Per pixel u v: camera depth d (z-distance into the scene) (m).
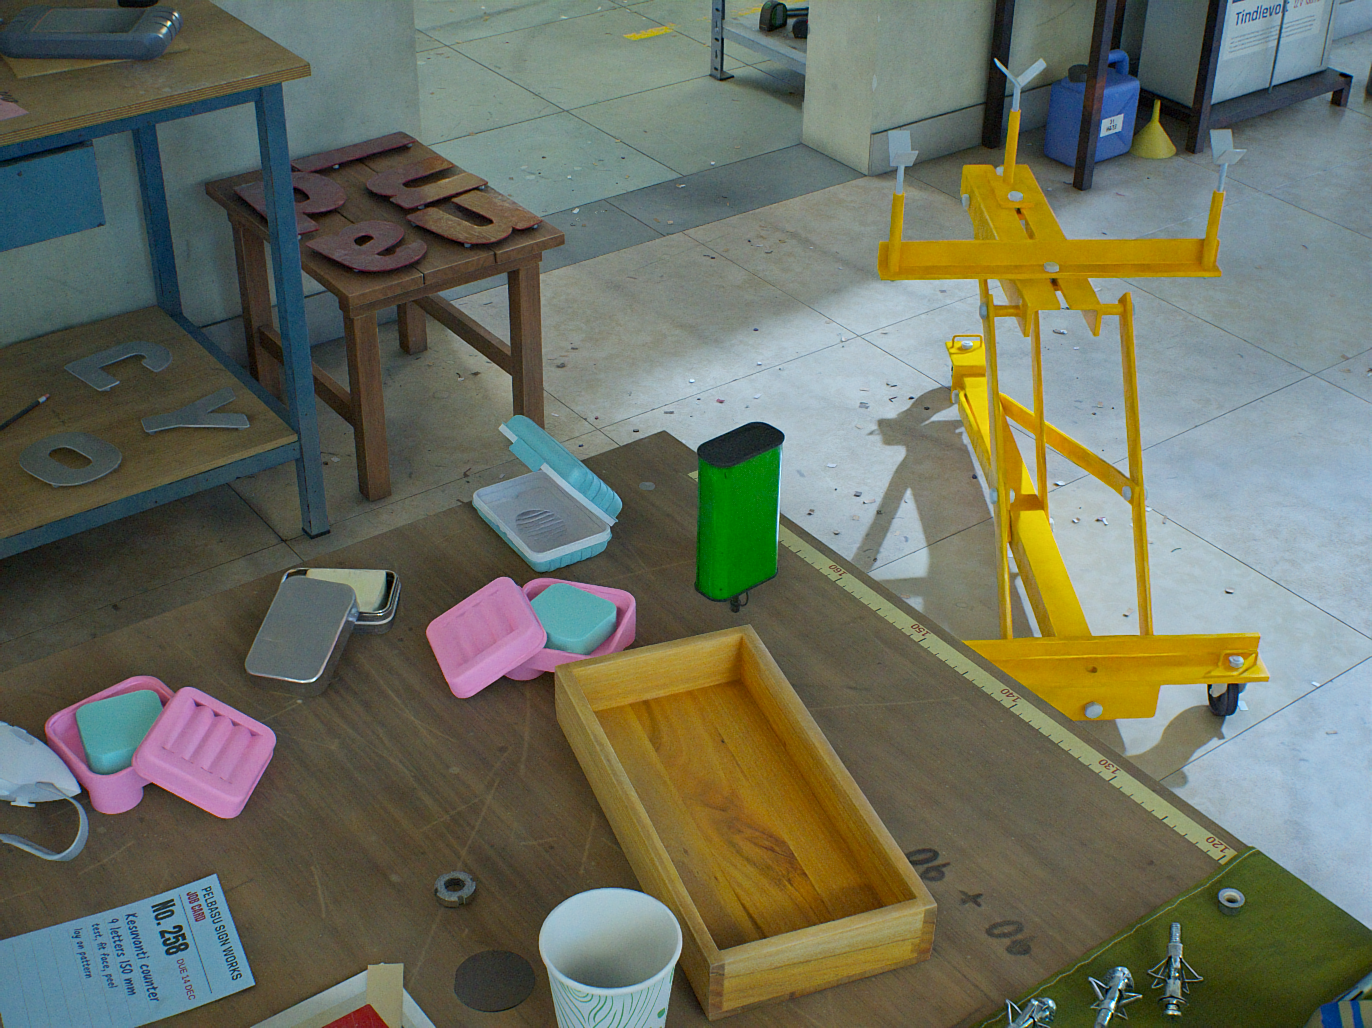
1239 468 3.216
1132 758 2.579
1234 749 2.598
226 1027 1.133
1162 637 2.598
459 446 3.233
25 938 1.189
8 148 2.402
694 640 1.378
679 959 1.177
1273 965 1.187
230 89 2.519
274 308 3.439
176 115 2.524
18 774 1.231
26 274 3.124
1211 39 4.231
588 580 1.529
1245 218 4.082
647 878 1.214
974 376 3.299
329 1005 1.143
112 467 2.773
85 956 1.177
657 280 3.777
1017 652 2.591
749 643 1.376
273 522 3.029
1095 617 2.850
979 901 1.233
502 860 1.258
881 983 1.172
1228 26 4.335
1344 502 3.132
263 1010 1.145
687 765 1.325
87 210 2.500
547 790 1.317
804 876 1.235
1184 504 3.118
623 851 1.260
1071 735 1.375
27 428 2.886
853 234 3.974
